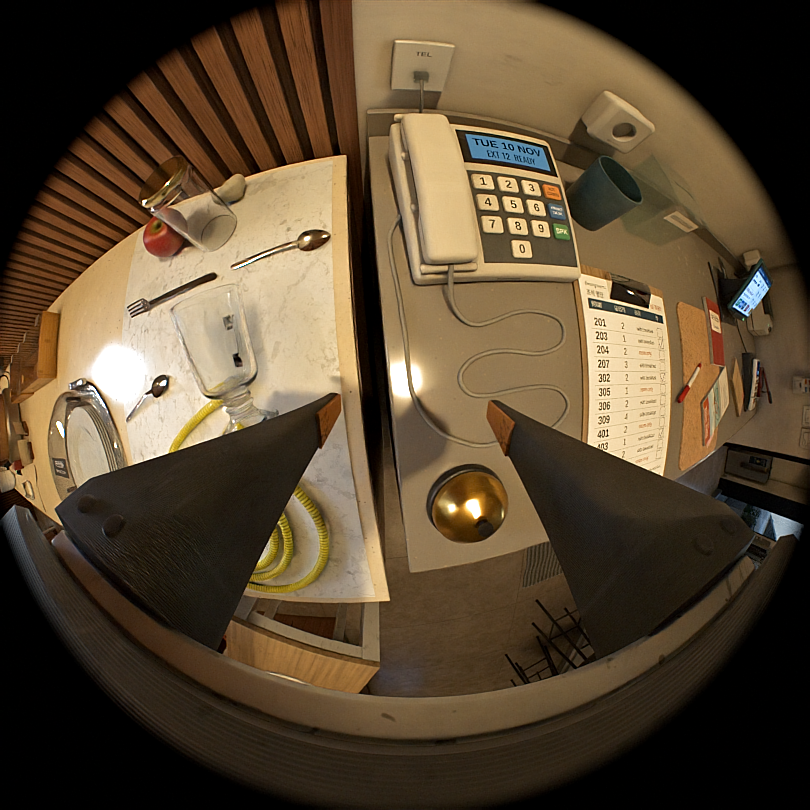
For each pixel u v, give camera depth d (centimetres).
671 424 29.0
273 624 34.1
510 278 24.2
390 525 121.2
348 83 13.8
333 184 27.2
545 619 135.6
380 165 23.7
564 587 134.1
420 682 132.9
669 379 27.9
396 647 127.7
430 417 25.8
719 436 31.6
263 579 28.3
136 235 24.3
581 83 9.2
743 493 106.8
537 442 6.1
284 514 29.2
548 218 21.6
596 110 12.1
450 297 23.5
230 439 5.2
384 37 7.5
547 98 13.9
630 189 17.9
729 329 30.8
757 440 34.8
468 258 20.1
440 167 16.5
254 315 27.6
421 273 22.5
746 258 21.2
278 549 29.4
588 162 23.2
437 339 25.4
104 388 25.7
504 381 26.2
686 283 28.2
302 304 27.9
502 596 129.8
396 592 124.1
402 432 25.7
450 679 134.8
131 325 25.7
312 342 28.3
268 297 27.6
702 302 28.9
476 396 25.6
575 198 22.8
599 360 26.5
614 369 26.8
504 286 25.6
